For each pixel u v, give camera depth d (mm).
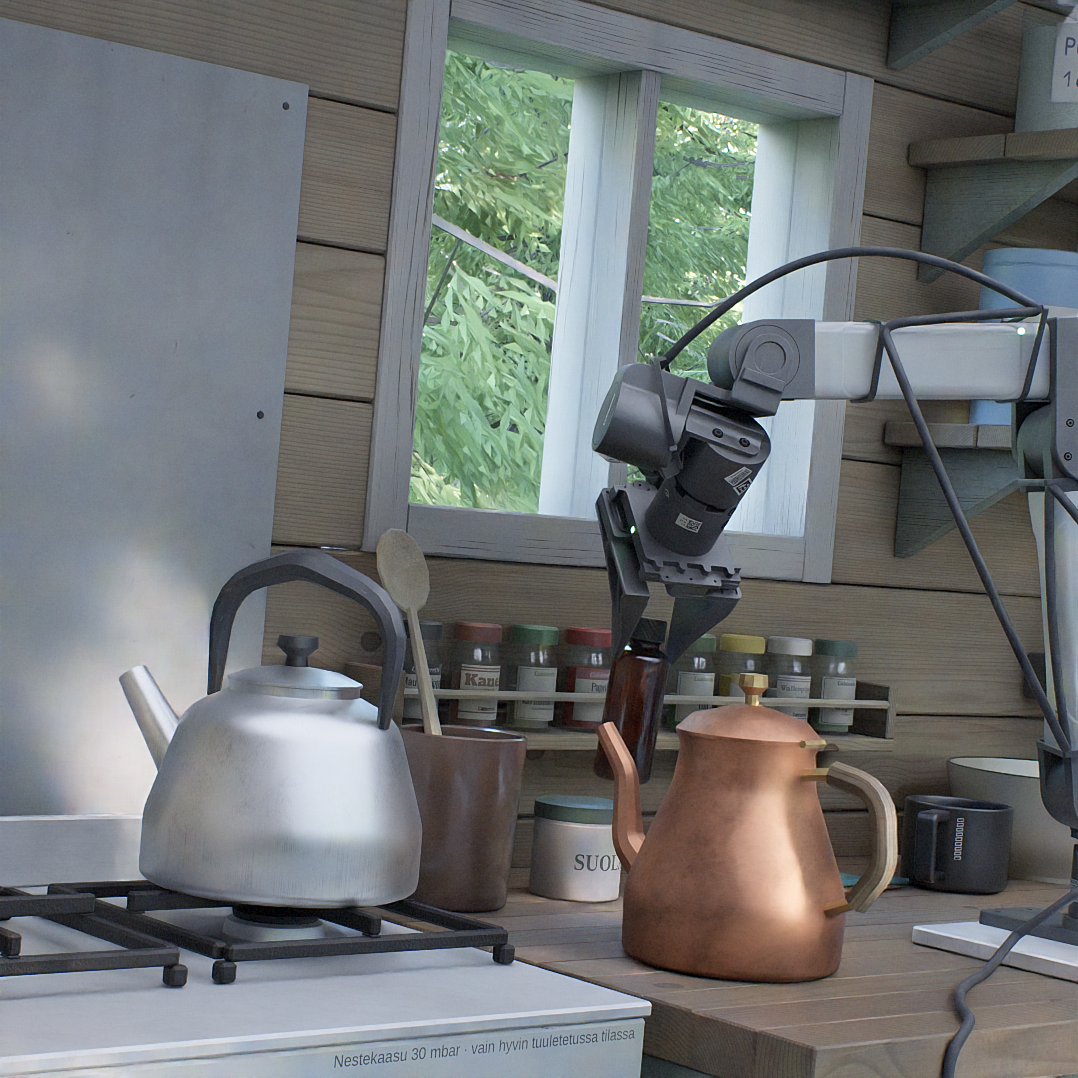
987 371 1792
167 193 1830
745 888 1627
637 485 1862
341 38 1927
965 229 2331
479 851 1816
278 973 1503
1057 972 1753
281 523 1918
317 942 1496
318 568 1590
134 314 1818
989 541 2470
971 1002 1631
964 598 2451
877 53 2321
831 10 2277
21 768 1781
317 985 1476
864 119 2309
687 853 1647
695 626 1854
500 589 2065
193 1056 1299
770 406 1749
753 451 1758
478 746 1808
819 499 2302
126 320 1814
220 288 1865
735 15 2199
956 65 2394
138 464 1828
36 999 1371
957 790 2300
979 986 1695
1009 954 1785
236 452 1883
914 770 2418
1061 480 1788
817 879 1651
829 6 2275
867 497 2350
